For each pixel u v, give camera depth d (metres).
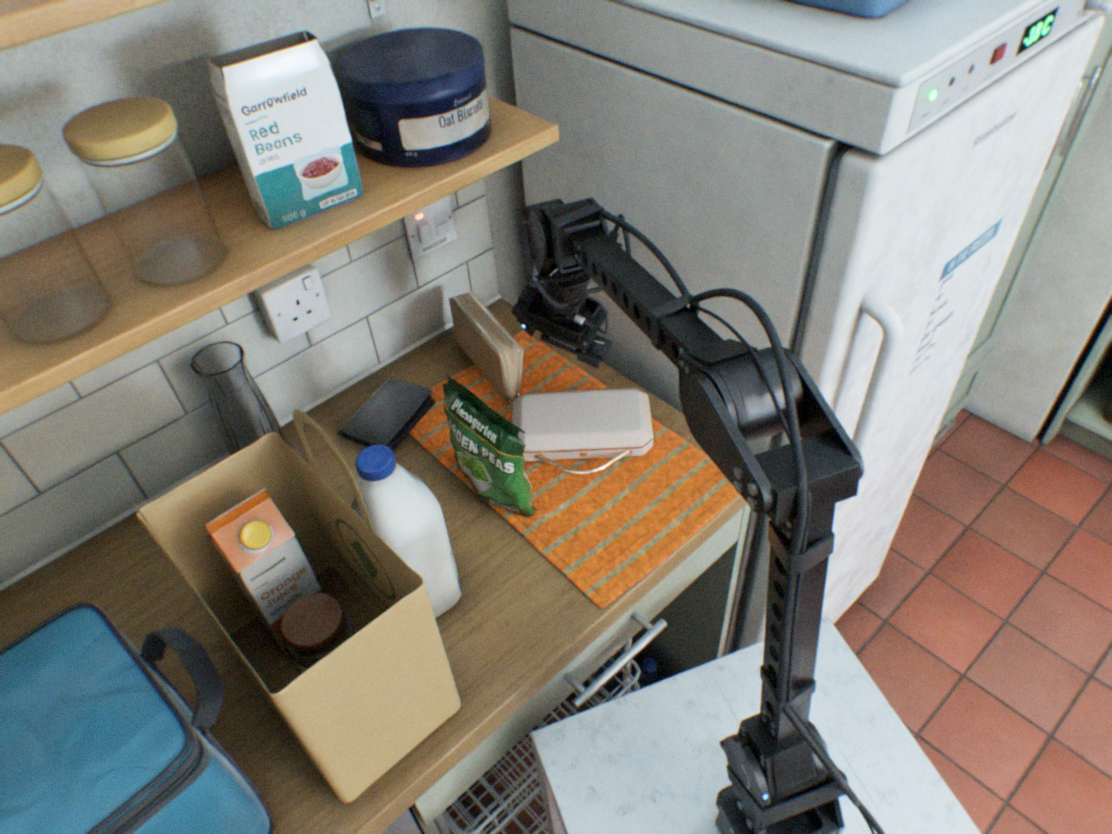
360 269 1.209
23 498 1.025
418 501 0.879
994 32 0.851
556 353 1.330
